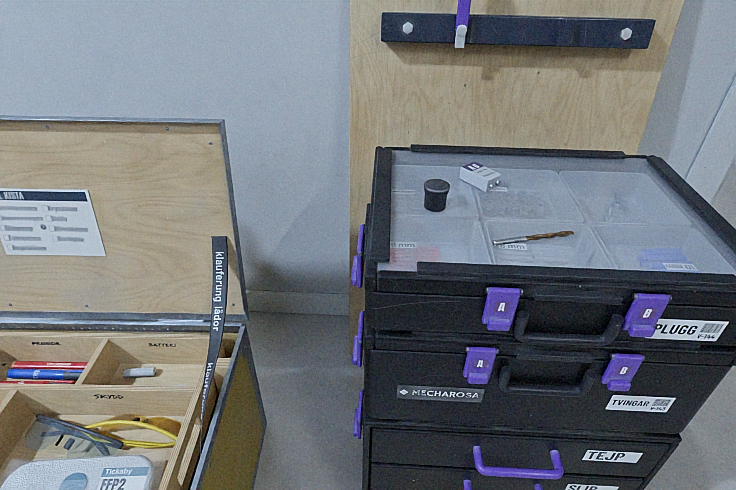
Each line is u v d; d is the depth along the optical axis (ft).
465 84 2.463
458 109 2.527
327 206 3.174
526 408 1.785
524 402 1.763
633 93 2.445
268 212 3.228
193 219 2.154
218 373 2.274
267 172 3.036
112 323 2.399
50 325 2.404
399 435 1.934
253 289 3.682
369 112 2.558
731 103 2.583
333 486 2.663
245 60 2.610
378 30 2.355
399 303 1.480
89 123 1.953
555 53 2.369
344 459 2.792
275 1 2.420
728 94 2.571
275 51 2.572
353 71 2.457
